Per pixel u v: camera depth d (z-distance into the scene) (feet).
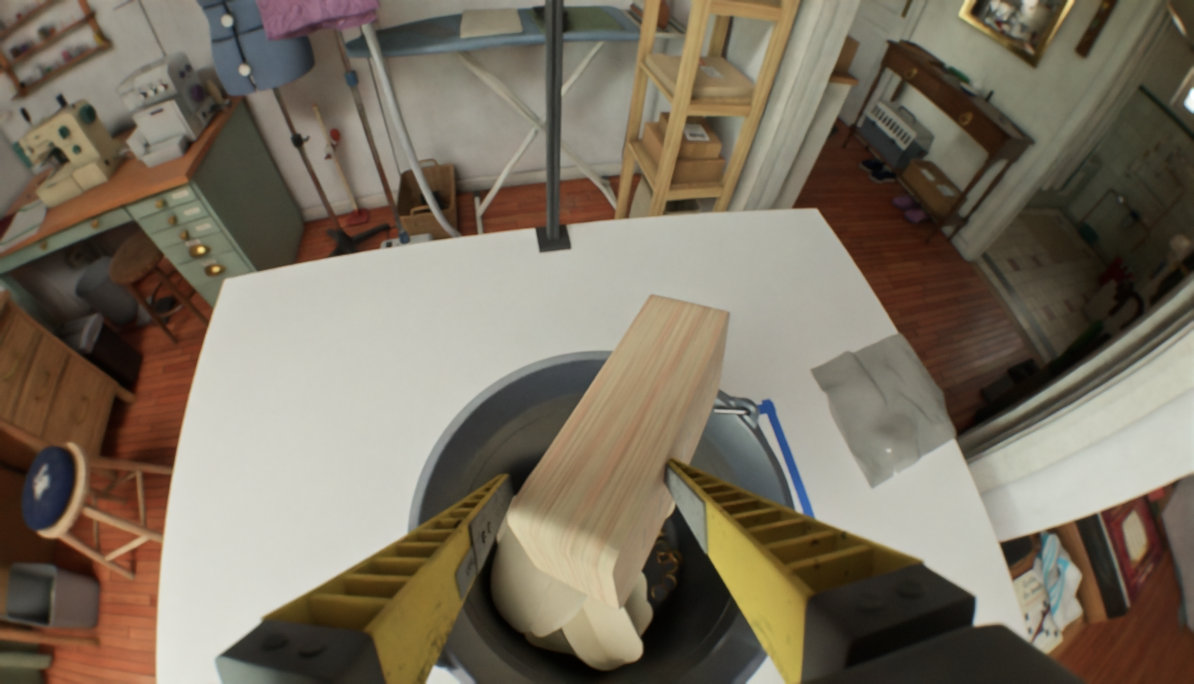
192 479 1.670
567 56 5.179
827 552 0.233
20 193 3.480
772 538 0.266
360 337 2.154
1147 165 5.416
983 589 1.445
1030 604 1.907
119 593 3.134
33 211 3.138
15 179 3.353
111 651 2.754
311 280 2.361
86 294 4.615
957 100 5.161
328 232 6.058
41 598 2.668
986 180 5.703
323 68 4.489
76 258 4.650
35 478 2.287
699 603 1.249
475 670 0.829
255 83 3.293
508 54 4.997
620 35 3.896
